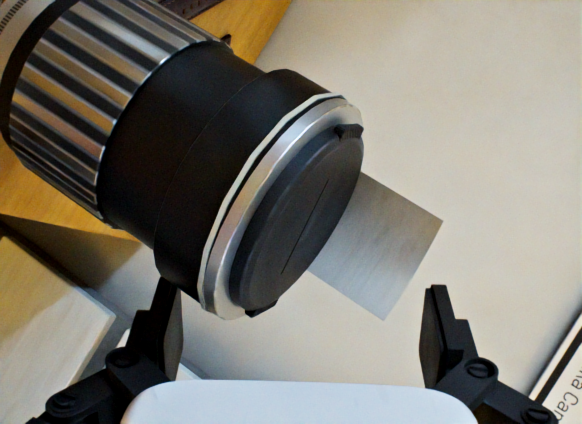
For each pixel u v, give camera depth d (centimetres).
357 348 43.6
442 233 43.1
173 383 23.0
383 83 45.1
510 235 42.0
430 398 22.5
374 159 44.7
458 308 42.3
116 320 46.1
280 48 47.1
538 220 41.7
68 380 45.5
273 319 45.1
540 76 42.6
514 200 42.2
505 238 42.1
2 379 46.8
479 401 24.0
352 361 43.6
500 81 43.2
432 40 44.6
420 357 29.5
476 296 42.1
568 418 39.5
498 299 41.8
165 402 22.1
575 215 41.3
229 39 42.3
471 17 44.1
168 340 26.6
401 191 44.0
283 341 44.8
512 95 42.9
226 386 22.8
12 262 47.6
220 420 21.3
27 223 50.5
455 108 43.7
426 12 44.9
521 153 42.4
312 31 46.7
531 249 41.7
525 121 42.6
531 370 40.9
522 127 42.6
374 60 45.4
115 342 46.0
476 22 44.0
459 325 27.7
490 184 42.7
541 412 23.7
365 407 21.9
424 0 45.0
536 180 42.0
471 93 43.6
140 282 47.8
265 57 47.3
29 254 47.4
